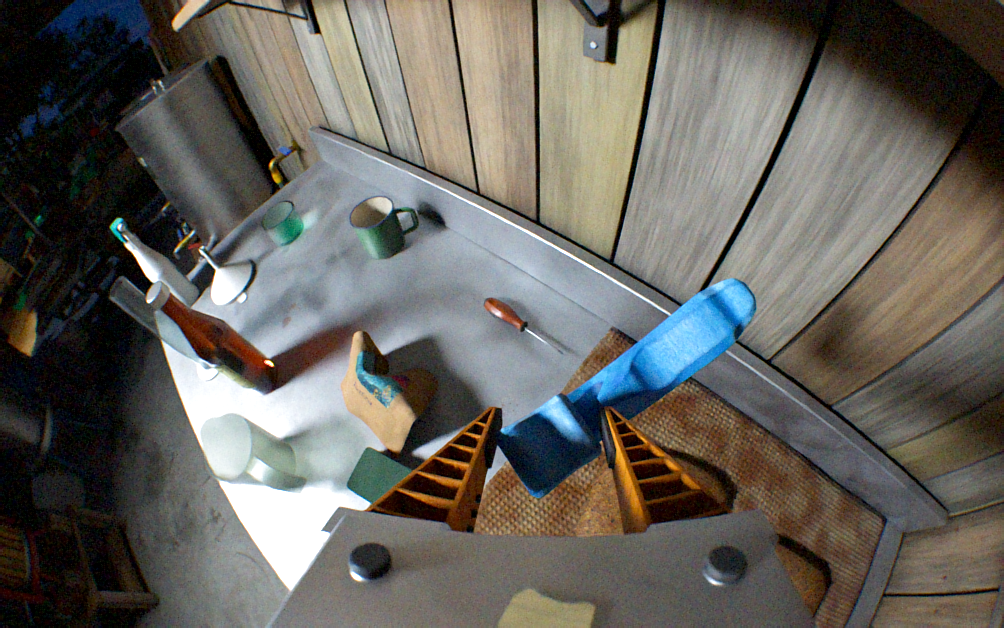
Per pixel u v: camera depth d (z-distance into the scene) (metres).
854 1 0.096
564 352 0.528
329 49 0.506
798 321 0.328
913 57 0.089
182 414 1.380
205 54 0.981
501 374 0.516
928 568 0.213
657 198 0.362
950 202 0.125
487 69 0.368
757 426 0.444
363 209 0.613
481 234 0.606
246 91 0.974
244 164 1.135
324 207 0.738
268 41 0.605
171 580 0.934
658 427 0.461
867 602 0.263
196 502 1.154
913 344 0.217
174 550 1.017
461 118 0.465
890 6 0.077
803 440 0.392
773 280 0.322
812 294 0.293
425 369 0.527
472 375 0.518
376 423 0.441
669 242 0.395
